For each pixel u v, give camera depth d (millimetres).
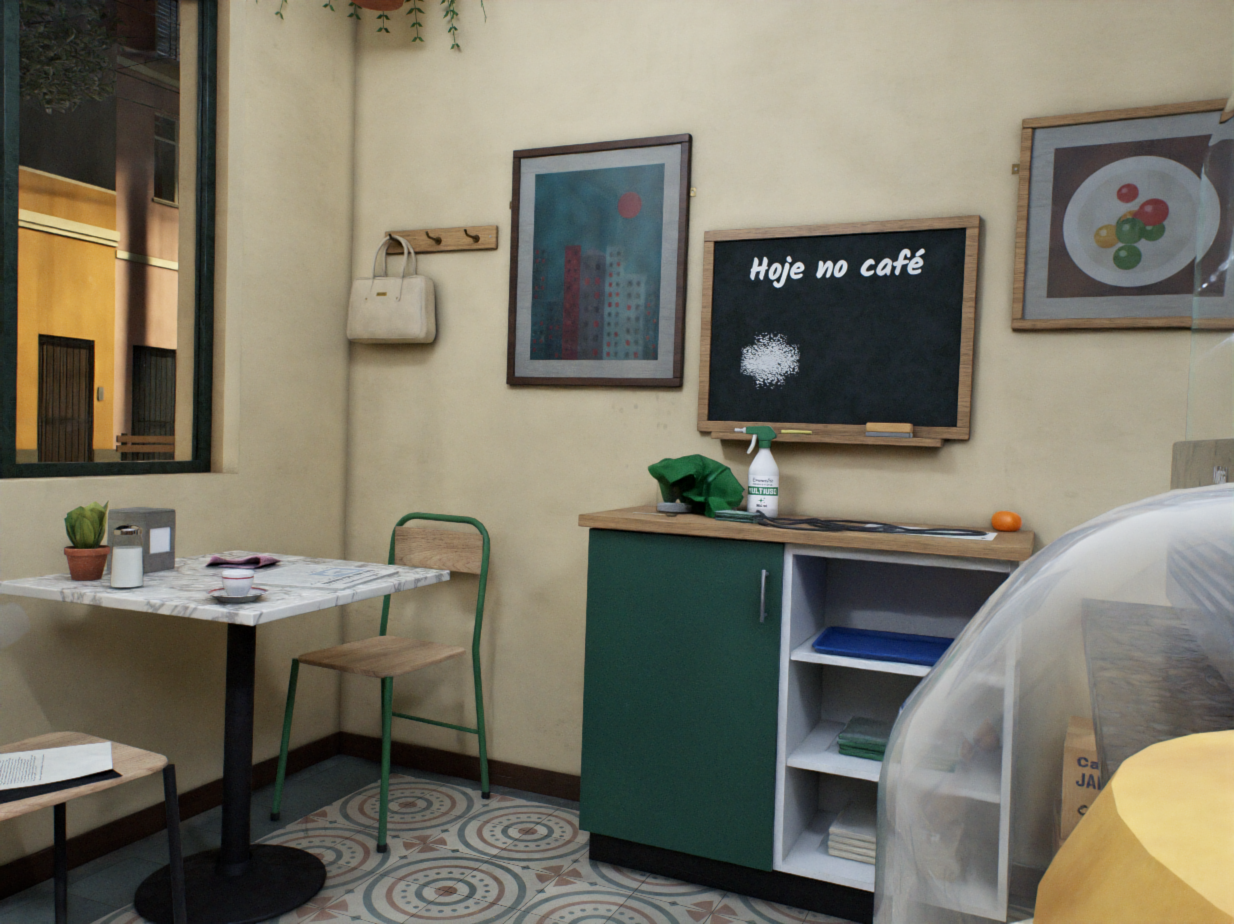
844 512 2650
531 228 3014
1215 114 2287
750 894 2408
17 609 2303
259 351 2944
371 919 2242
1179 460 1092
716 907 2350
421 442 3203
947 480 2542
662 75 2846
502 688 3091
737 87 2756
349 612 3330
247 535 2932
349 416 3320
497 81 3069
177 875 1911
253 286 2913
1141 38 2356
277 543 3046
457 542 3021
